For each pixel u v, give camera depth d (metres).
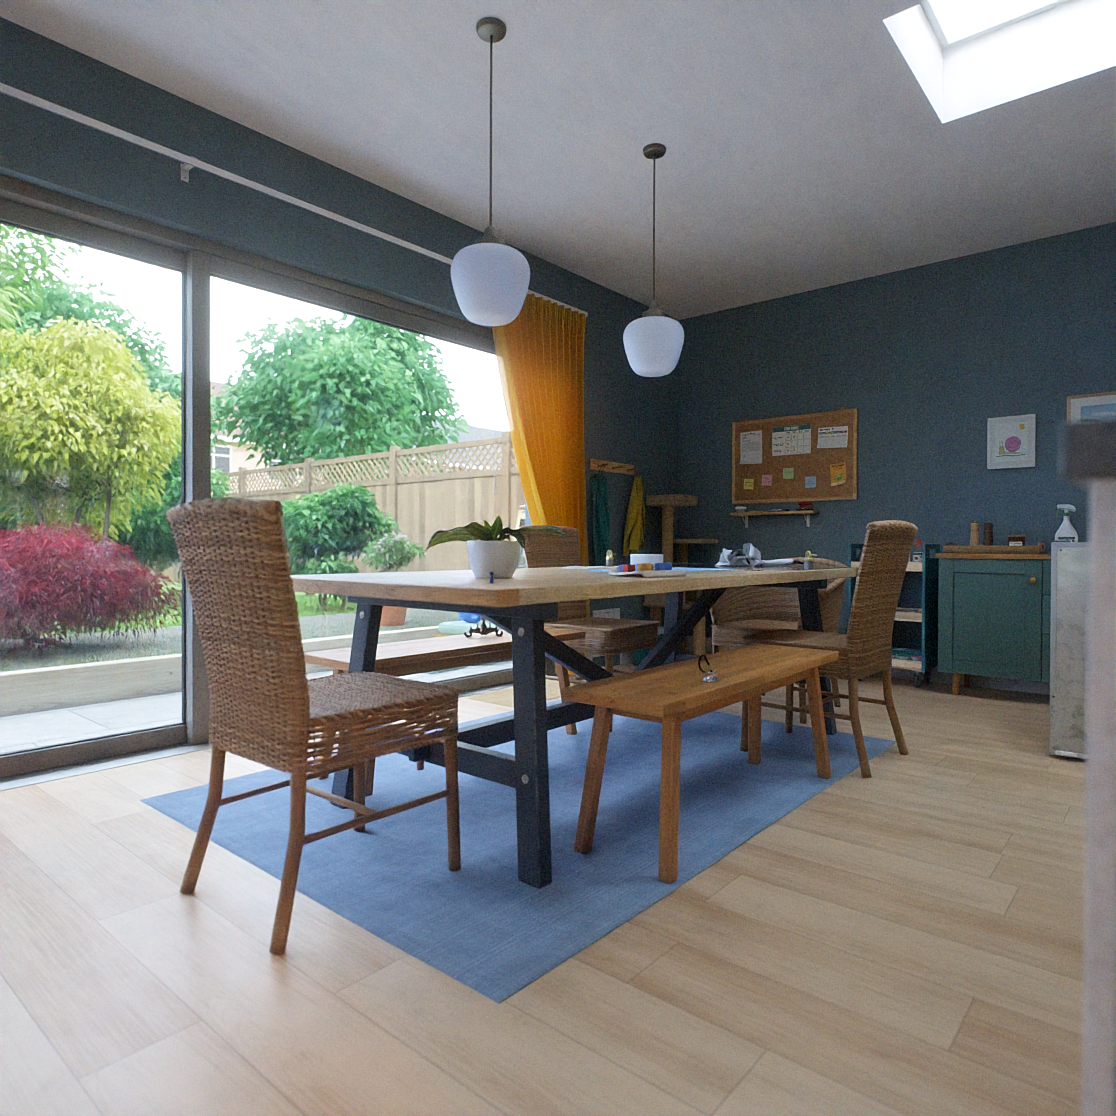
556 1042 1.243
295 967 1.461
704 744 3.100
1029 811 2.340
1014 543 4.119
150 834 2.129
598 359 4.993
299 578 2.133
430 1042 1.242
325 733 1.603
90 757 2.822
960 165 3.421
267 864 1.920
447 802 1.885
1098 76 2.772
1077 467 0.500
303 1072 1.170
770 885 1.822
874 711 3.756
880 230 4.126
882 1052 1.221
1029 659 3.900
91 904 1.714
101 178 2.711
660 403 5.581
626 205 3.835
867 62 2.696
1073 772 2.748
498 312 2.462
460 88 2.858
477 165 3.436
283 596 1.517
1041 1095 1.127
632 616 5.324
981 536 4.428
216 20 2.492
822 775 2.650
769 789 2.529
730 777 2.659
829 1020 1.304
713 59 2.683
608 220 4.012
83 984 1.402
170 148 2.893
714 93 2.884
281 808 2.330
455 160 3.393
